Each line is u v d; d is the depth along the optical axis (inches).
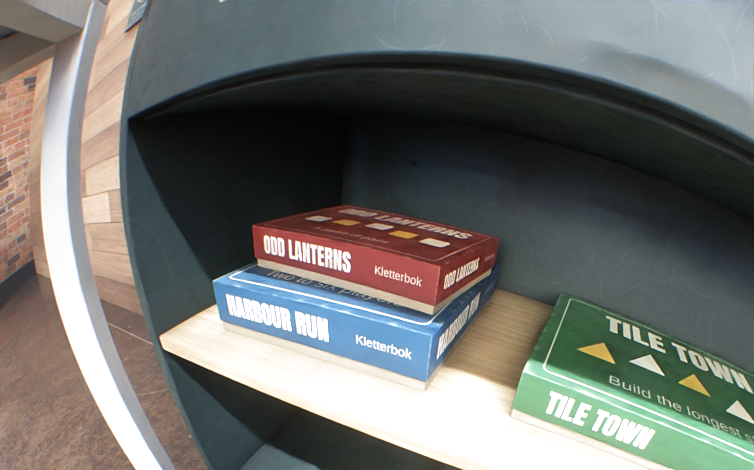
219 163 11.84
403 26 4.37
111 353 9.16
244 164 13.38
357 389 13.46
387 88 7.97
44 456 18.12
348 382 13.64
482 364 16.80
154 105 5.24
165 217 10.50
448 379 15.29
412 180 21.20
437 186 21.21
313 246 12.91
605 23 3.82
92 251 32.66
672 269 21.07
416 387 14.22
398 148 19.82
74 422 22.60
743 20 2.82
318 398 12.56
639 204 19.06
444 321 13.45
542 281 24.07
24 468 15.65
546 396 13.14
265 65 4.92
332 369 14.02
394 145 19.71
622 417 12.74
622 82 4.58
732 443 12.68
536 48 4.46
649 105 5.14
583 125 8.84
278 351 14.10
